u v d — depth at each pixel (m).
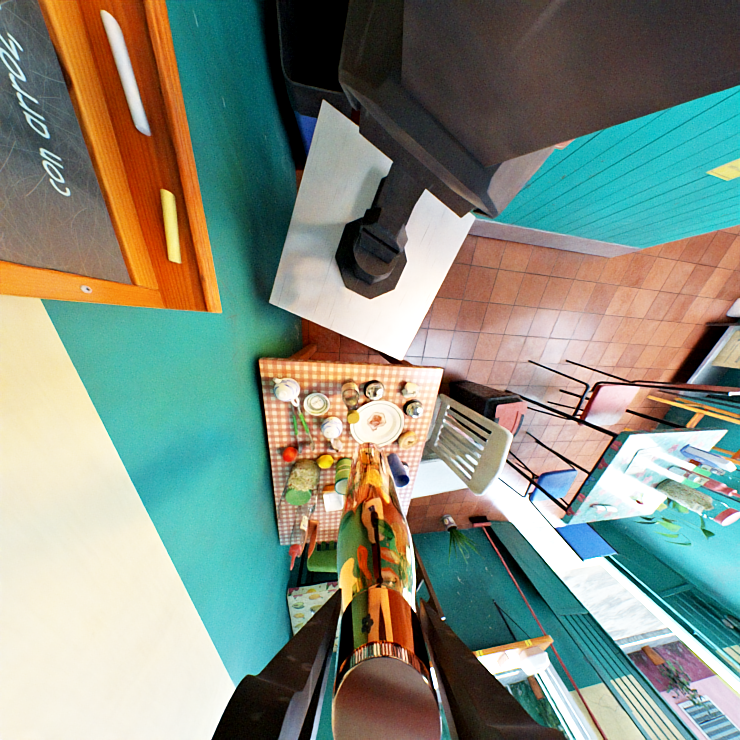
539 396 1.702
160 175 0.208
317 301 0.486
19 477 0.150
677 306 1.543
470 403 1.280
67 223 0.166
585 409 1.214
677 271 1.426
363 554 0.116
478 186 0.066
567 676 1.362
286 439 0.644
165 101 0.184
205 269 0.238
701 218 0.861
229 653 0.473
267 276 0.631
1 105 0.132
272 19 0.600
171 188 0.213
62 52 0.156
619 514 1.173
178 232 0.226
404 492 0.826
